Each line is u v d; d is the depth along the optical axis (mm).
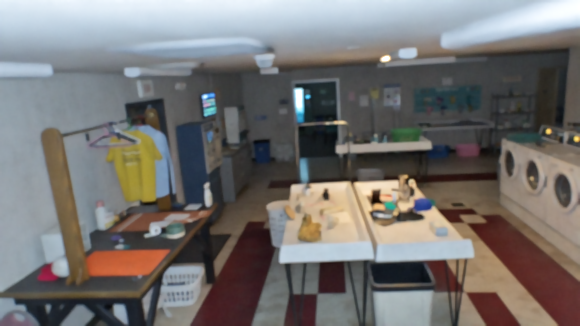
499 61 9698
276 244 5244
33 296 2673
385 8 1023
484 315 3548
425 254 3062
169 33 1248
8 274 2814
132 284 2706
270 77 10263
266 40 1693
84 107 3759
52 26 969
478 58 8602
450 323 3468
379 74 10011
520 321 3434
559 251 4637
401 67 9927
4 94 2848
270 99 10388
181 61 2906
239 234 5762
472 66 9777
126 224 3881
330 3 899
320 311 3766
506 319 3473
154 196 3698
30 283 2814
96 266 3006
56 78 3394
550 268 4273
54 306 3054
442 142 10248
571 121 5821
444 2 988
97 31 1103
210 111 7418
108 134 3172
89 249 3343
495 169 8386
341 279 4324
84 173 3715
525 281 4053
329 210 4005
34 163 3103
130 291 2617
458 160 9389
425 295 2777
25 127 3029
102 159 4012
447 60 6772
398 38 2051
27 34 1075
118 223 3935
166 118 5593
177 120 5984
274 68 6498
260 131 10600
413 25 1474
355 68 10029
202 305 3994
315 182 8276
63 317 2803
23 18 841
